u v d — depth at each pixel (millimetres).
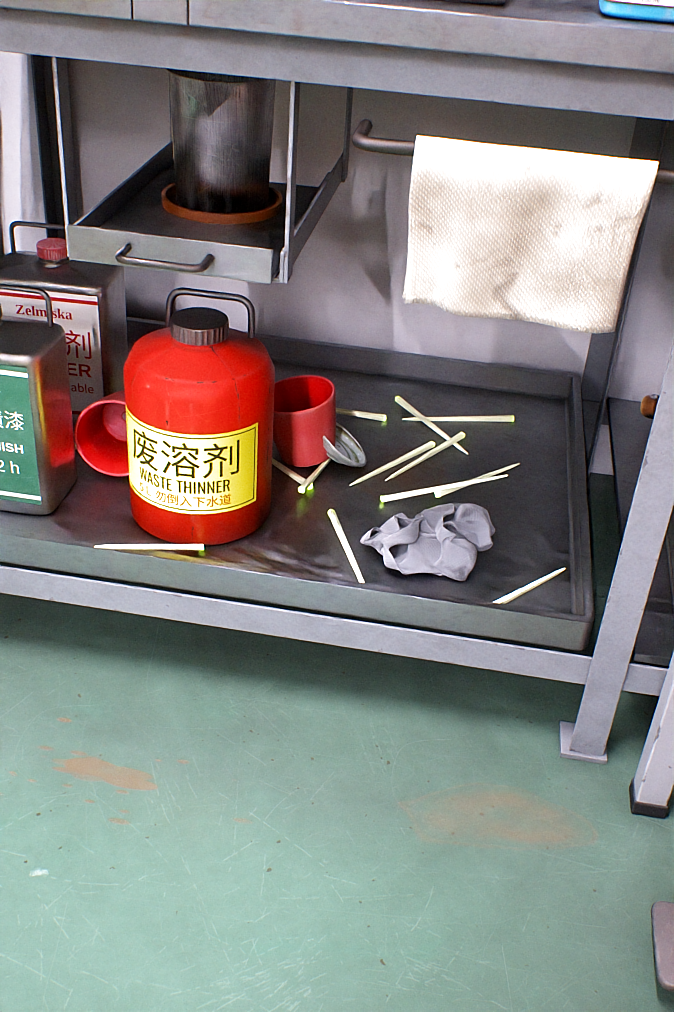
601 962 1046
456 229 882
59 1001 977
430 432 1598
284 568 1291
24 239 1778
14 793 1175
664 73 866
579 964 1043
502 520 1410
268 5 865
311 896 1088
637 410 1689
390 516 1401
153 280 1780
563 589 1292
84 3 887
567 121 1541
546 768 1256
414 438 1580
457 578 1291
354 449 1528
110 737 1253
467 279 899
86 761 1220
